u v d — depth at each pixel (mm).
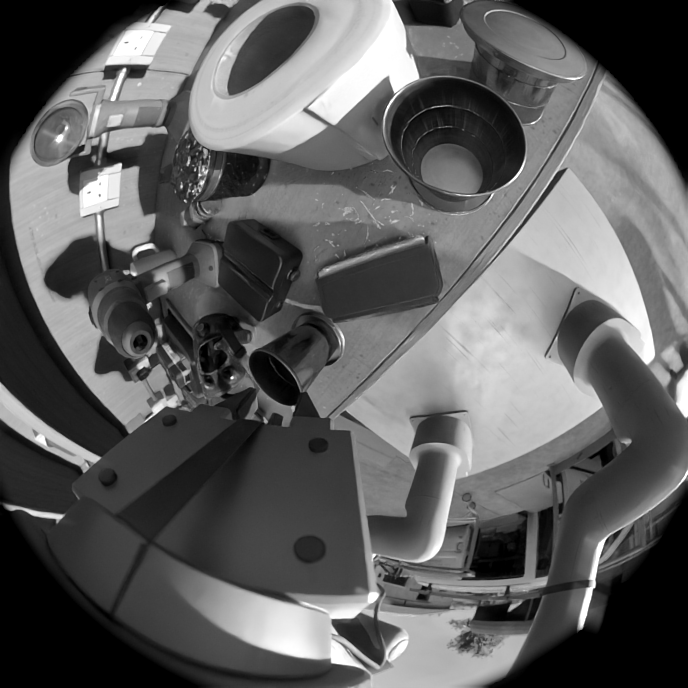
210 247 239
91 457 184
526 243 198
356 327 226
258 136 69
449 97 51
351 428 1251
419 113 69
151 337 126
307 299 238
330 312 202
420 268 151
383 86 54
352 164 138
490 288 253
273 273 194
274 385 223
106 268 253
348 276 184
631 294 111
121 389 475
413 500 272
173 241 318
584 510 59
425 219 147
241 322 317
